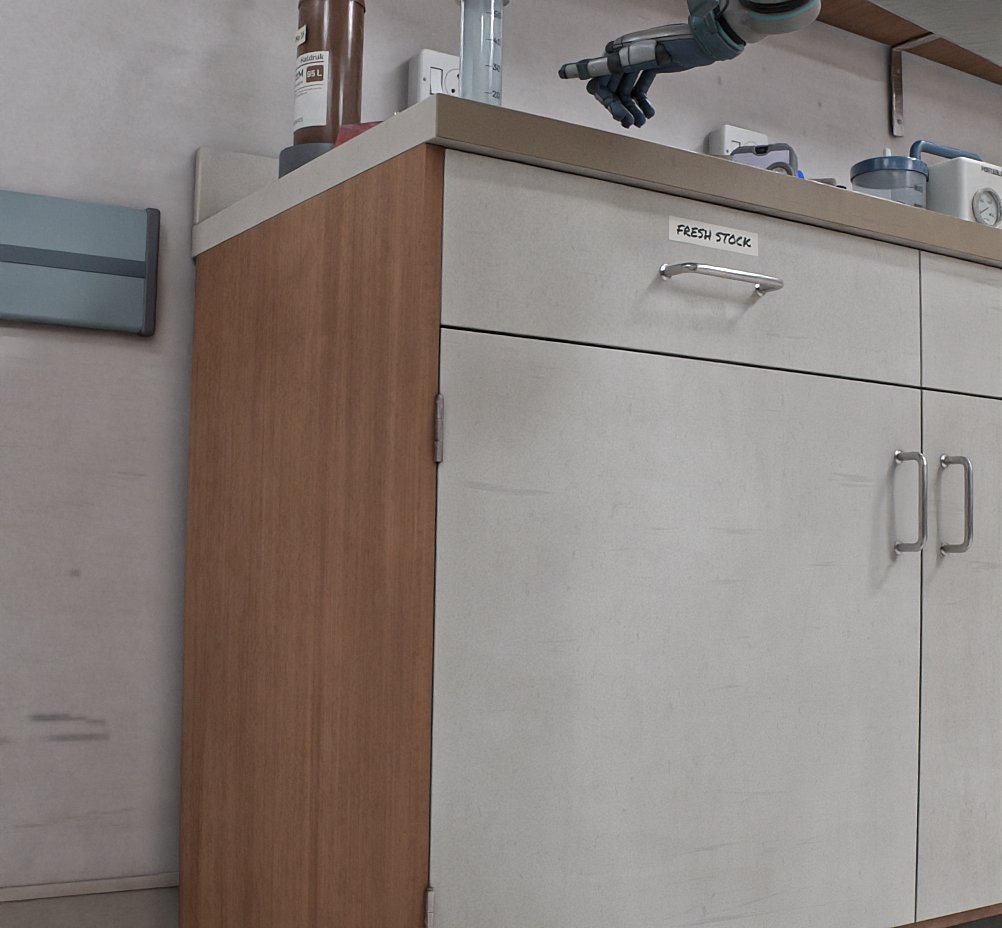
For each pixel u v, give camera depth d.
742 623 1.358
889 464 1.487
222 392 1.557
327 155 1.354
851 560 1.447
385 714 1.191
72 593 1.582
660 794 1.293
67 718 1.571
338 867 1.254
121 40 1.642
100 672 1.596
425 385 1.174
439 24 1.891
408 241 1.200
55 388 1.582
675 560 1.315
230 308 1.551
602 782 1.256
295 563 1.364
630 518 1.287
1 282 1.532
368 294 1.259
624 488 1.285
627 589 1.282
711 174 1.337
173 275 1.667
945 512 1.535
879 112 2.379
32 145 1.578
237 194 1.695
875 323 1.485
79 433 1.596
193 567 1.608
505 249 1.225
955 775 1.527
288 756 1.357
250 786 1.435
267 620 1.416
